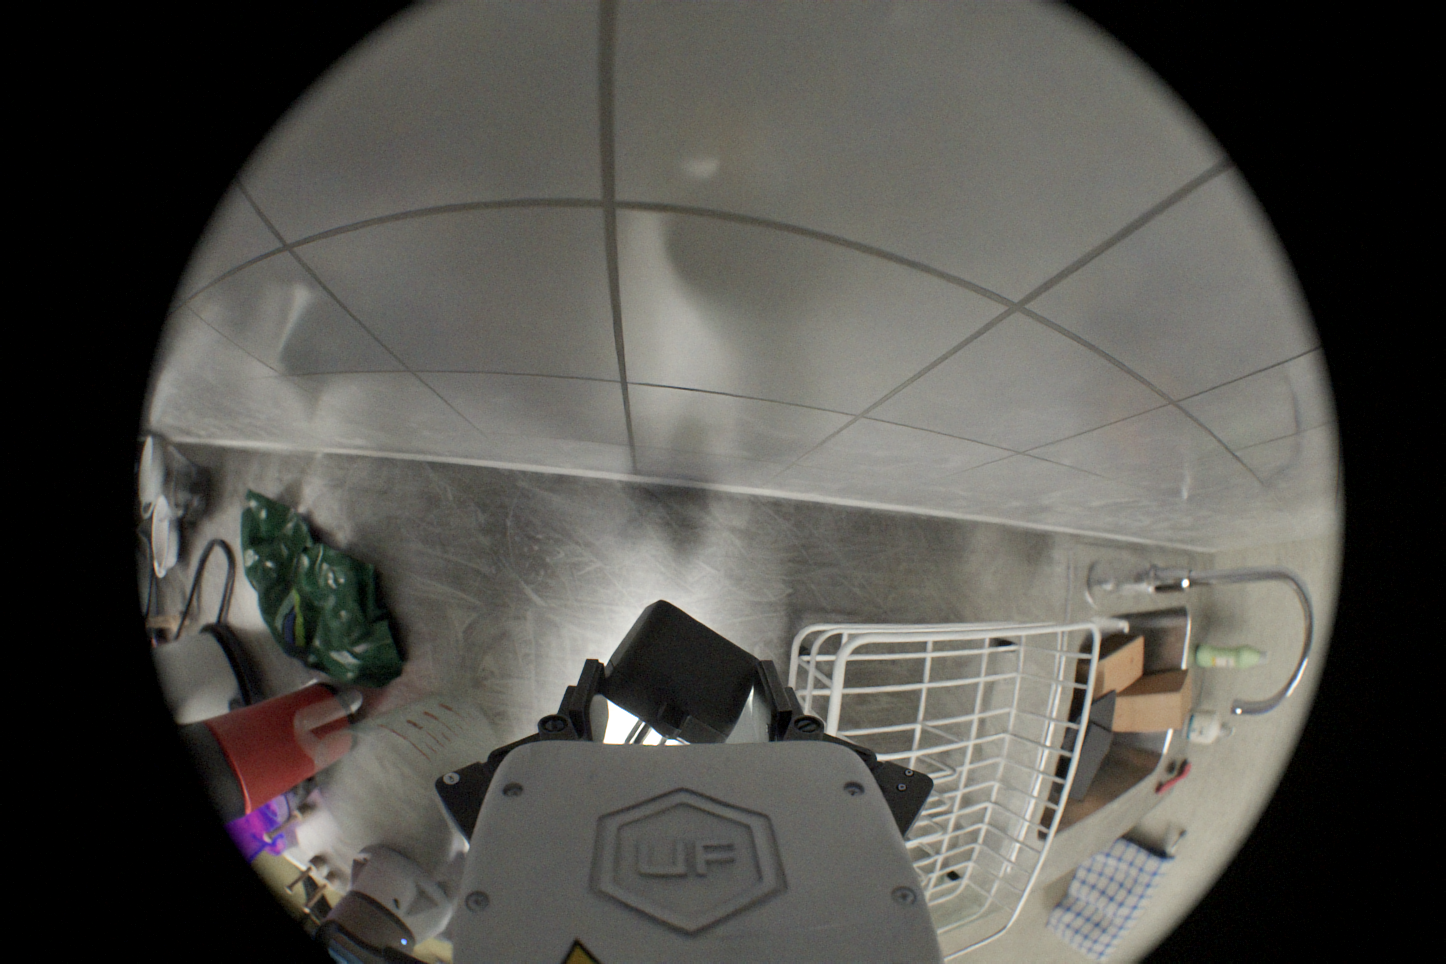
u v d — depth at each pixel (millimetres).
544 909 51
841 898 60
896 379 148
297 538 284
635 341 137
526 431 247
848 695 381
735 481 356
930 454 233
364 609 292
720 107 50
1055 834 417
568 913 52
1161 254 52
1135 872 452
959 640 409
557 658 338
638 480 365
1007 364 122
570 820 76
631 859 69
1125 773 523
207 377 105
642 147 59
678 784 92
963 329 109
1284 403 65
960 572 418
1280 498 160
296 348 113
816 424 206
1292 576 204
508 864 60
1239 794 283
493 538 339
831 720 249
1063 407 143
